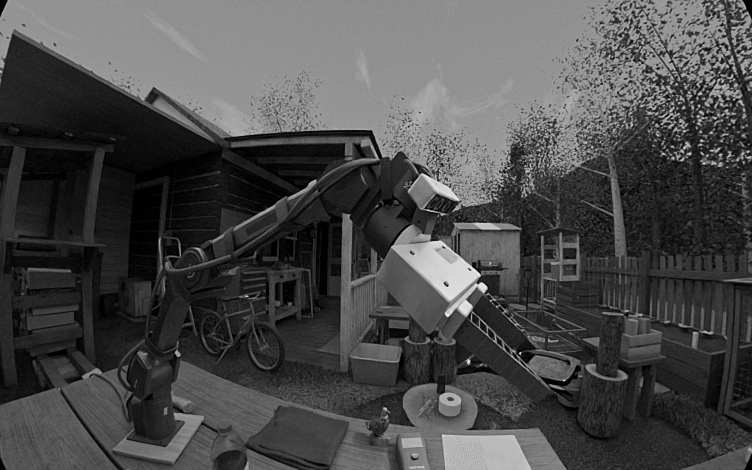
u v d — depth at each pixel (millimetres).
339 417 506
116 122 1830
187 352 2169
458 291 210
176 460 286
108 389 388
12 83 817
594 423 1075
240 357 2346
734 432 566
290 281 4352
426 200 224
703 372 914
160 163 3151
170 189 3111
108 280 2925
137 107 1694
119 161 2821
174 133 2319
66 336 1193
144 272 3179
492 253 6889
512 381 173
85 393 339
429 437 438
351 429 465
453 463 359
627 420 1097
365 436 444
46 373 858
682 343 1225
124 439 273
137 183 3420
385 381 2050
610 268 2902
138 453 260
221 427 215
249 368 2130
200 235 2858
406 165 270
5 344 711
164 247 3056
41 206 1843
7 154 971
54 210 1959
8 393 648
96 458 216
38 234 1812
